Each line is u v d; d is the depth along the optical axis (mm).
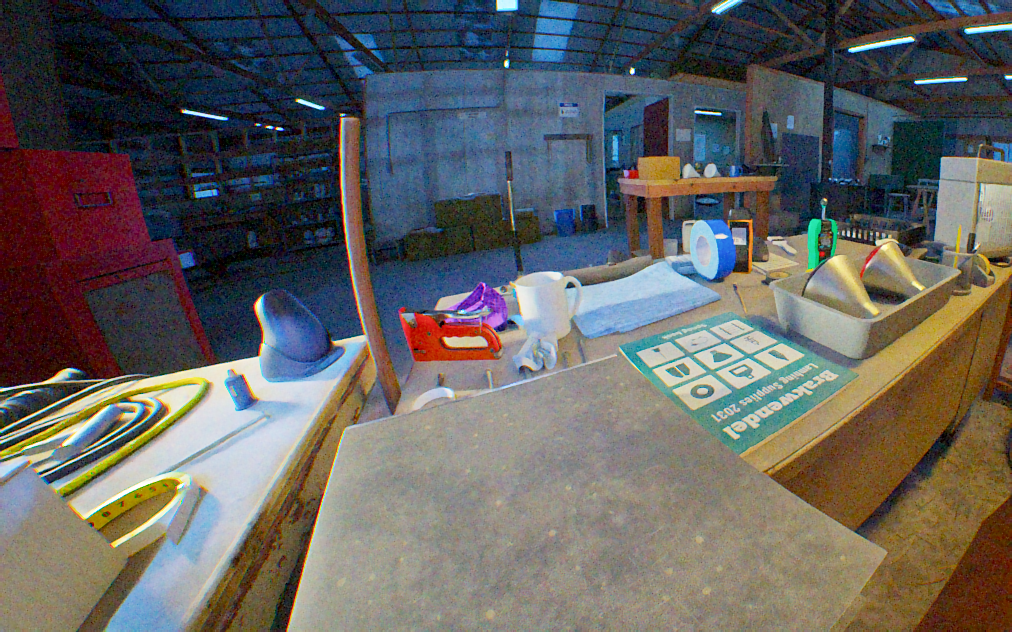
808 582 132
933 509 852
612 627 94
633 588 116
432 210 3267
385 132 2610
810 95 5661
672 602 114
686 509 172
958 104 8533
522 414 223
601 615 98
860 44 5033
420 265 2785
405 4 3662
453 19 4796
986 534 653
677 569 132
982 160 888
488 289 515
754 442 306
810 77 12224
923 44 8772
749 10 8176
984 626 305
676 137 5692
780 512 177
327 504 79
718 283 778
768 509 179
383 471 121
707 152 9980
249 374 146
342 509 83
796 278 622
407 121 2796
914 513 846
